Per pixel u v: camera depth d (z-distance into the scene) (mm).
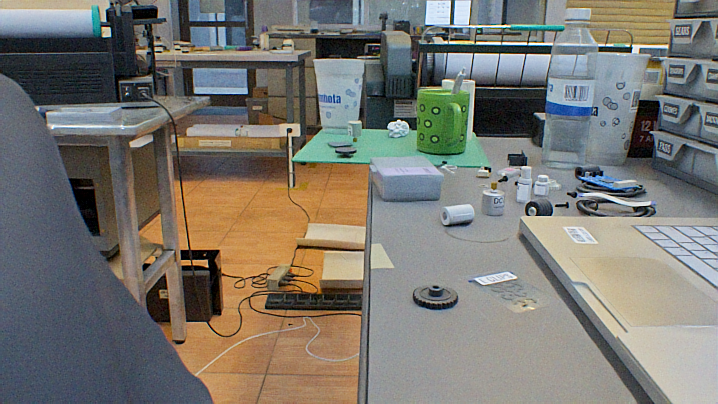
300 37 5050
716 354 331
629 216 620
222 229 2836
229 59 3357
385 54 1376
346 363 1710
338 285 2146
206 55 3353
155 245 1741
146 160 1764
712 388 299
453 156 919
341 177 3856
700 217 638
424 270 490
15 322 134
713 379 307
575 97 808
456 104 878
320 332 1884
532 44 1409
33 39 1500
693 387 300
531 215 616
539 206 608
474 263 505
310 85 5175
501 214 638
